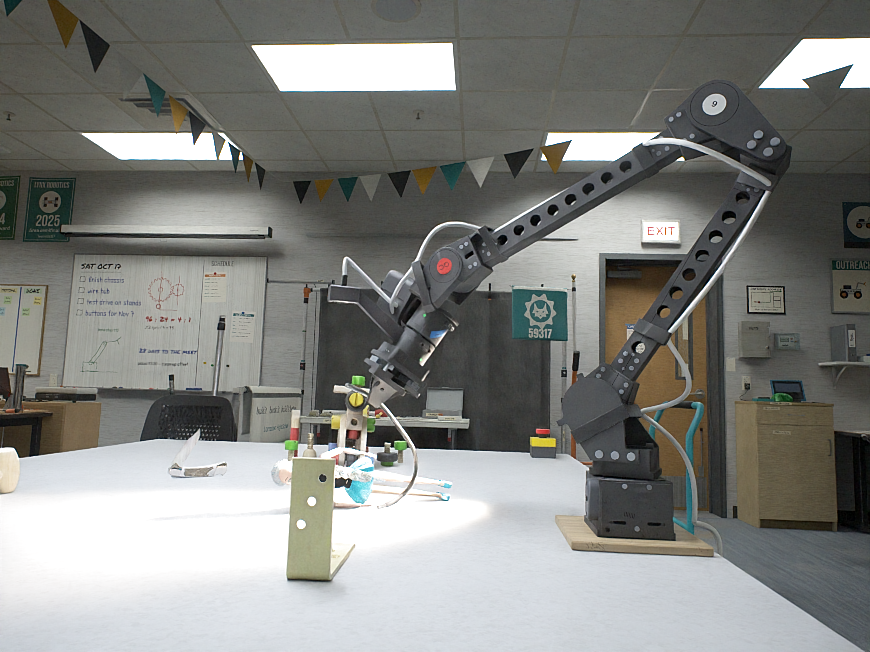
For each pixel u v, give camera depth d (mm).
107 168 5760
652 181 5439
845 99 4038
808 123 4393
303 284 5565
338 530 777
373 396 908
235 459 1506
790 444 4741
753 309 5249
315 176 5668
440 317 918
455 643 436
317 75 3923
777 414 4771
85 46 3681
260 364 5496
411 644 432
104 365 5603
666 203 5409
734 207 752
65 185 5829
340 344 5214
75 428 4130
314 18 3334
